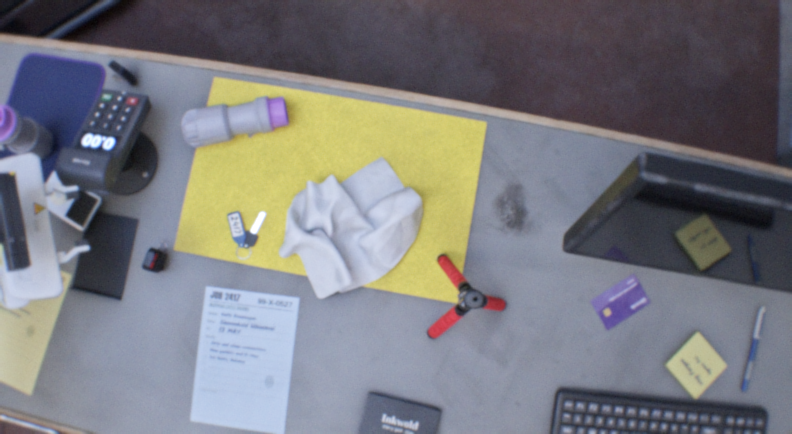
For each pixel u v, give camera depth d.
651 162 0.639
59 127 1.056
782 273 0.821
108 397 0.992
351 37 2.054
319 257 0.988
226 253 1.024
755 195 0.633
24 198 0.837
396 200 0.990
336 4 2.071
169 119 1.060
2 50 1.081
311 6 2.070
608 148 1.054
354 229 1.017
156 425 0.986
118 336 1.007
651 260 0.869
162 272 1.023
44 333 1.006
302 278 1.022
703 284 1.021
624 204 0.707
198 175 1.043
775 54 2.055
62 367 0.999
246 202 1.036
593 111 2.019
